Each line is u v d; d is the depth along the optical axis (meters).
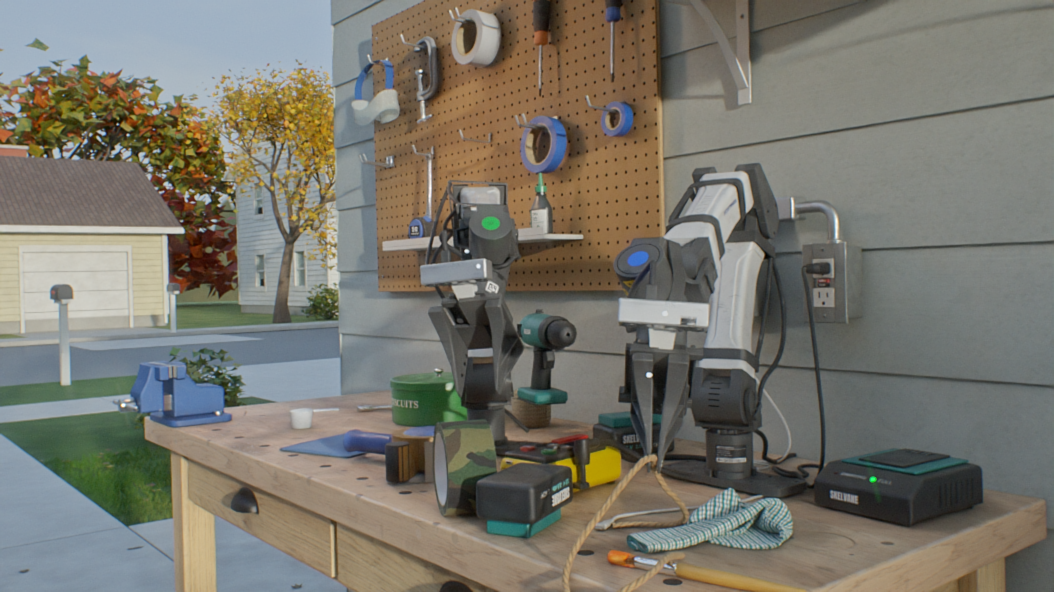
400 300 2.335
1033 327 1.125
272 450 1.558
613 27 1.624
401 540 1.128
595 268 1.713
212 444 1.657
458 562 1.028
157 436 1.922
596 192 1.706
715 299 1.237
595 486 1.233
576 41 1.740
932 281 1.227
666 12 1.591
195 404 1.898
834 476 1.085
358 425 1.804
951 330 1.206
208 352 7.134
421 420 1.762
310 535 1.466
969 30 1.179
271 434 1.723
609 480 1.234
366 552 1.317
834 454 1.349
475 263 1.133
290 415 1.787
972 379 1.190
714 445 1.208
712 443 1.211
